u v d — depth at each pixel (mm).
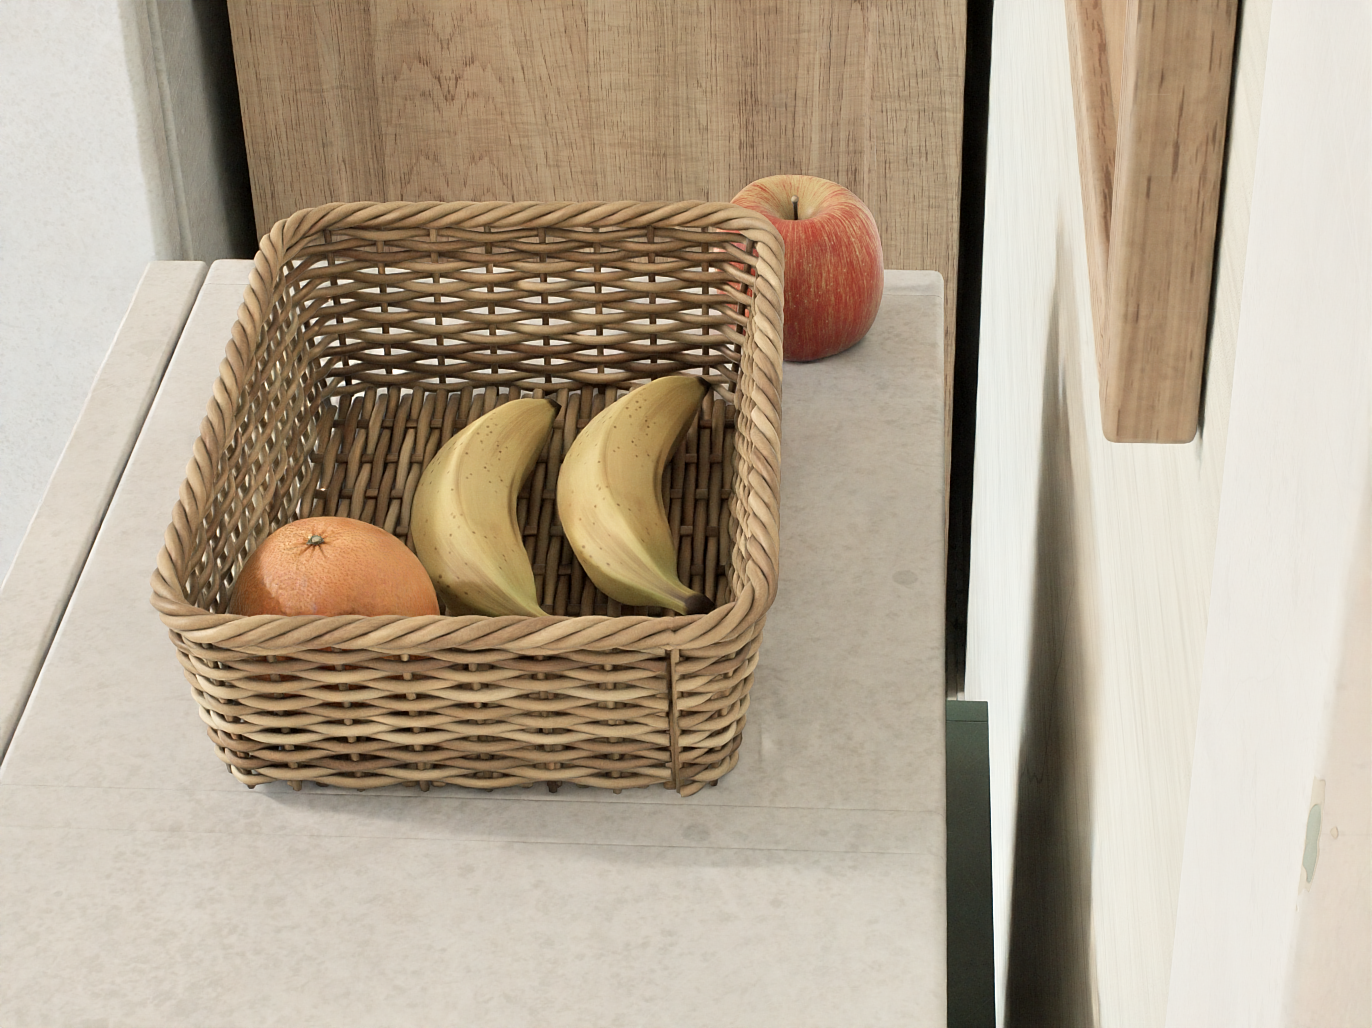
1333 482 339
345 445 1171
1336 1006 373
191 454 1178
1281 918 375
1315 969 369
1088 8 794
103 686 1050
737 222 1155
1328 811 353
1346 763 348
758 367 1064
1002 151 1945
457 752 978
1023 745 1463
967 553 2614
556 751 974
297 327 1157
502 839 976
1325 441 346
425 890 955
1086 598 1018
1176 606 697
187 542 975
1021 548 1534
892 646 1060
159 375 1236
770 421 1029
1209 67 593
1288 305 382
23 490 2339
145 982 921
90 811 992
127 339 1259
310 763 985
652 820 982
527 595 1029
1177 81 595
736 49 2227
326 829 981
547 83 2256
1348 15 335
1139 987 774
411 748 1005
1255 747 406
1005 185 1877
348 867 965
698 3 2206
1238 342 437
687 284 1179
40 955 933
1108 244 684
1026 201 1563
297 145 2303
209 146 2319
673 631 929
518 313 1187
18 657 1069
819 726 1022
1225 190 612
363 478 1147
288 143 2303
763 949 928
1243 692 421
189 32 2245
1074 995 1034
